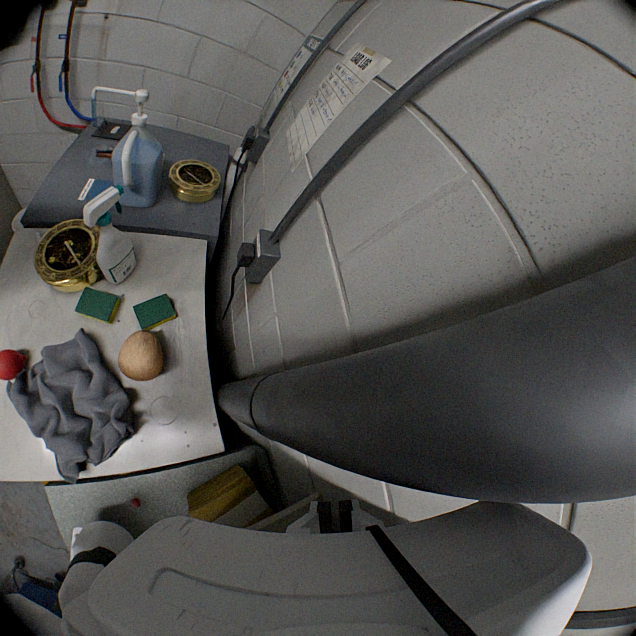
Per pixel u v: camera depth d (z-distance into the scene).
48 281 0.199
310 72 0.342
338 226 0.268
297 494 0.394
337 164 0.235
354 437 0.097
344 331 0.263
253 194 0.591
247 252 0.386
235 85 0.518
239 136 0.788
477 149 0.122
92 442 0.213
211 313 1.259
